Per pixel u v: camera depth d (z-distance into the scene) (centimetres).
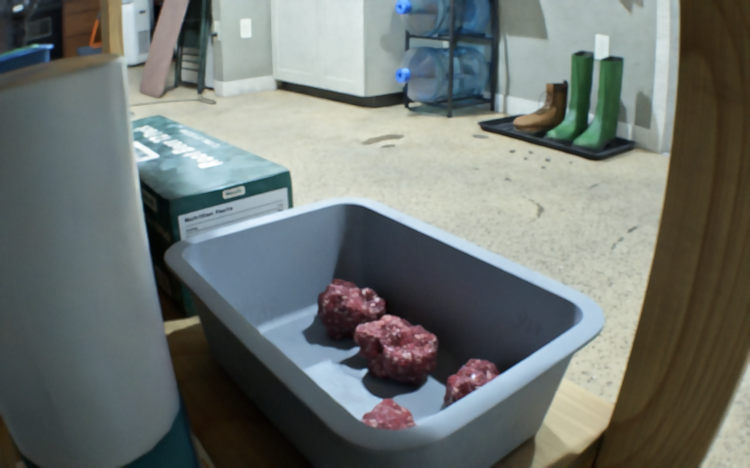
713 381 29.7
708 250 28.7
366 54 270.0
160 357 16.3
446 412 27.3
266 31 330.1
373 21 265.8
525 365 30.6
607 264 124.1
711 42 25.0
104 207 13.2
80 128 11.9
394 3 270.0
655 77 206.7
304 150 212.6
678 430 32.4
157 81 338.2
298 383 29.6
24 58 120.4
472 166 193.0
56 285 12.4
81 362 13.3
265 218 50.8
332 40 286.2
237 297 49.6
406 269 50.3
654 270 32.2
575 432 38.5
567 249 131.8
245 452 37.6
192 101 319.0
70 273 12.6
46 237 11.9
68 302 12.7
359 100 291.7
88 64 12.4
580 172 188.3
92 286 13.2
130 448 15.1
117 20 117.7
